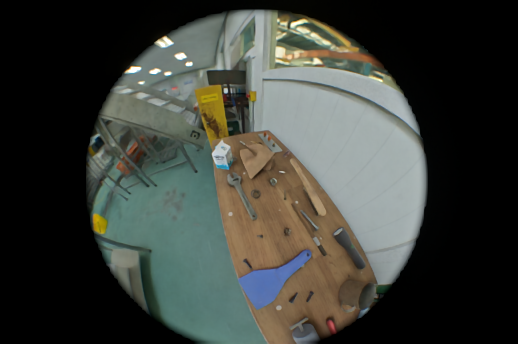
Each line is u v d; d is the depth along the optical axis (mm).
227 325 379
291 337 76
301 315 121
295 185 378
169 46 737
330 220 286
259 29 262
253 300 155
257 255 233
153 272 567
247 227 281
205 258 781
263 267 213
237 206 323
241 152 489
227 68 1378
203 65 3458
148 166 1613
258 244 251
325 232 263
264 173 414
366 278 141
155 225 912
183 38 682
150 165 1631
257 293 167
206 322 367
